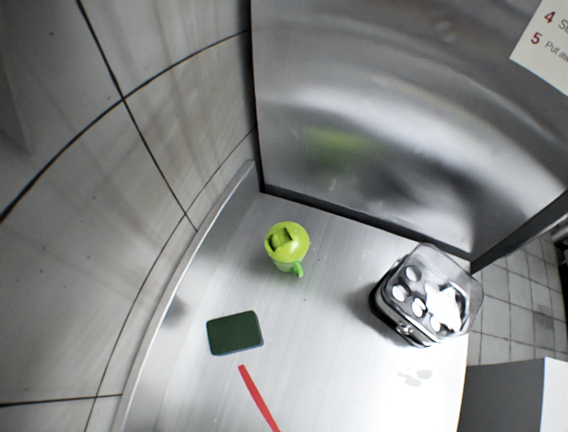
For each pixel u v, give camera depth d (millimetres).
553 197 337
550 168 295
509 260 1753
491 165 338
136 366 251
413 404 395
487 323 1450
